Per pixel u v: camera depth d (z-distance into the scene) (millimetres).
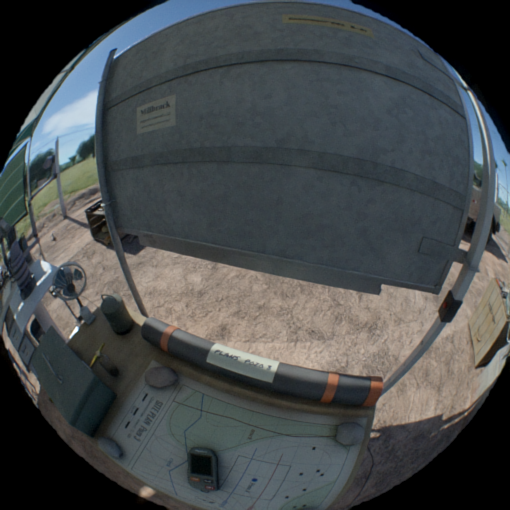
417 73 146
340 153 295
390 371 1109
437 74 110
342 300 1729
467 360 887
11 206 676
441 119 180
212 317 1593
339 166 302
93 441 199
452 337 1180
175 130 356
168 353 547
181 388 459
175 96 314
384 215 318
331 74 225
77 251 2363
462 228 254
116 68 276
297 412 413
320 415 399
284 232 400
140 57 257
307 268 418
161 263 2159
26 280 543
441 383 856
